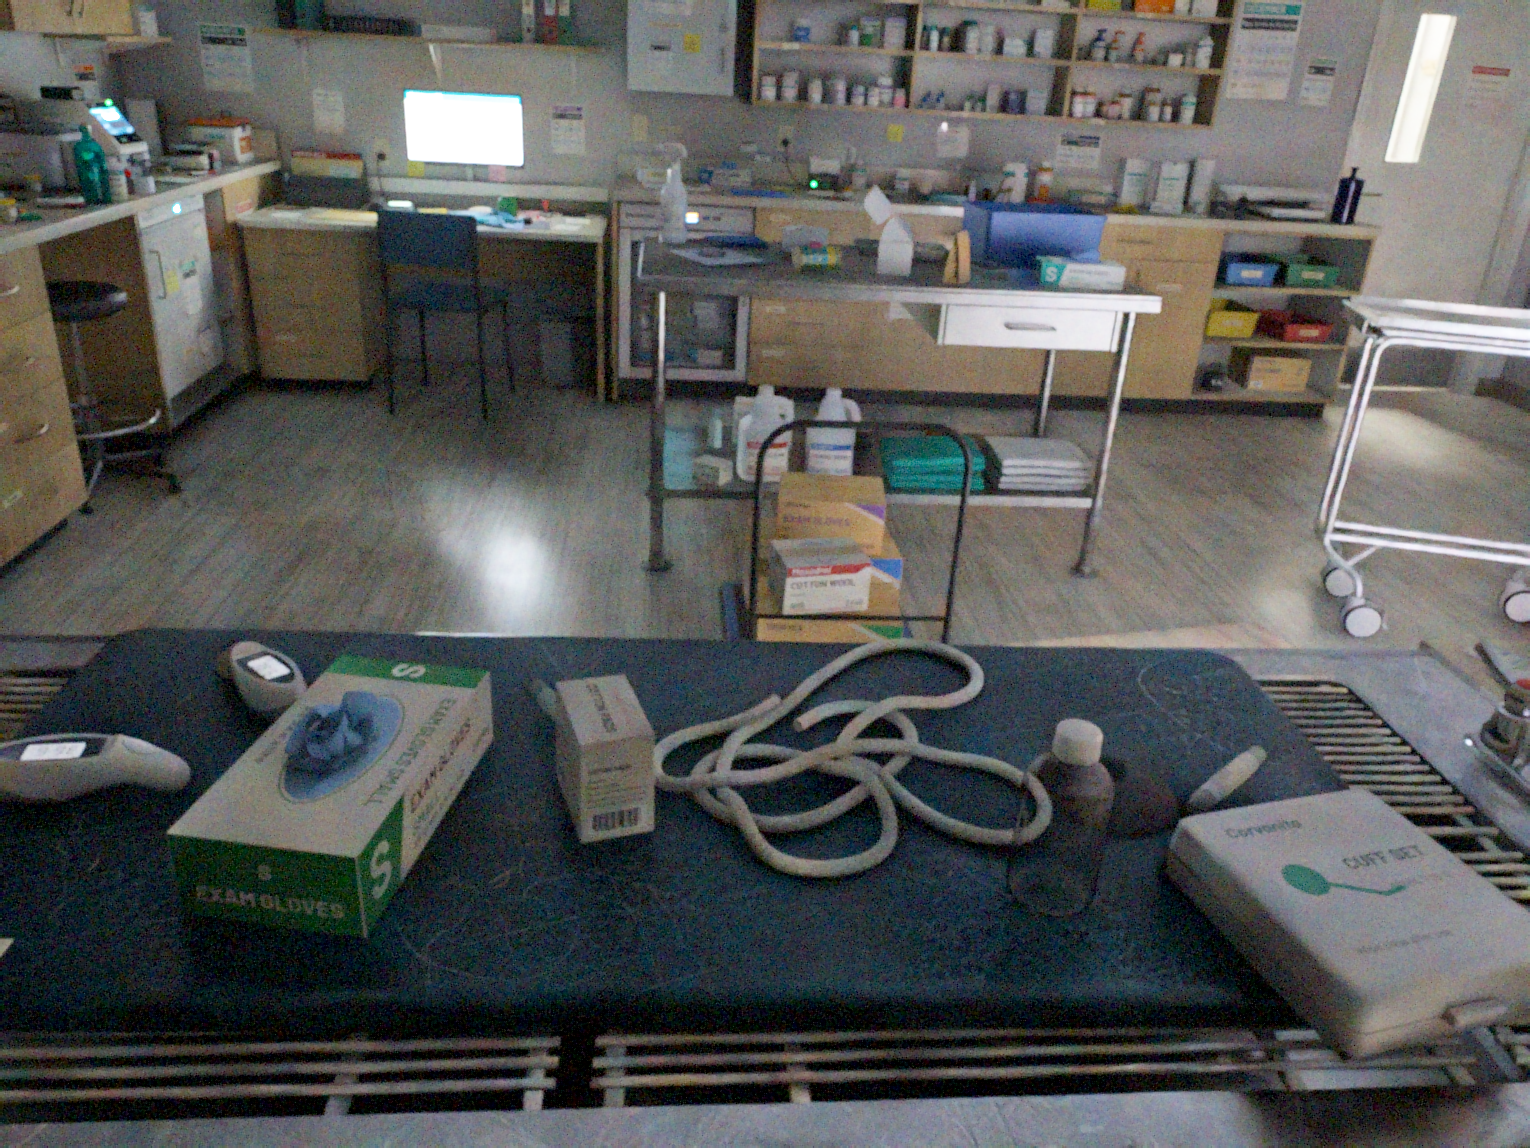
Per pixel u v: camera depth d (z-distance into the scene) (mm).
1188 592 3628
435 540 3678
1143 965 752
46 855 791
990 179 5533
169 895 762
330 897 724
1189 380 5420
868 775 895
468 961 722
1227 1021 738
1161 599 3568
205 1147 626
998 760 965
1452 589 3766
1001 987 727
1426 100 5658
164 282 4061
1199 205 5323
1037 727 1017
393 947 730
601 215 5422
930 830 872
